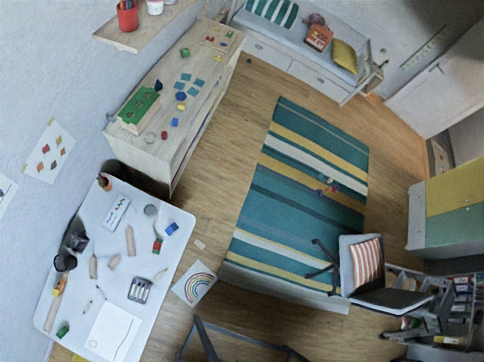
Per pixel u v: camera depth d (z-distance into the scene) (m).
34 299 0.761
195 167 1.778
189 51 1.202
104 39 0.591
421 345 1.423
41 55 0.432
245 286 1.553
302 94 2.413
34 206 0.654
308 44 2.155
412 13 1.738
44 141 0.602
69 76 0.591
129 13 0.551
